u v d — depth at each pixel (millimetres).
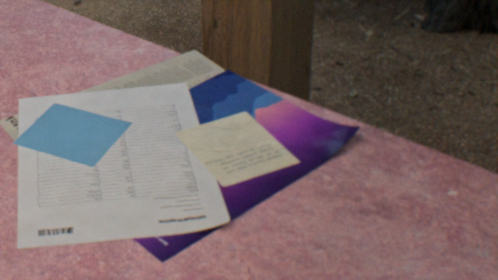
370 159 942
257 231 861
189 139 1001
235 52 1484
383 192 893
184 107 1061
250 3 1417
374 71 2389
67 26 1279
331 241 839
